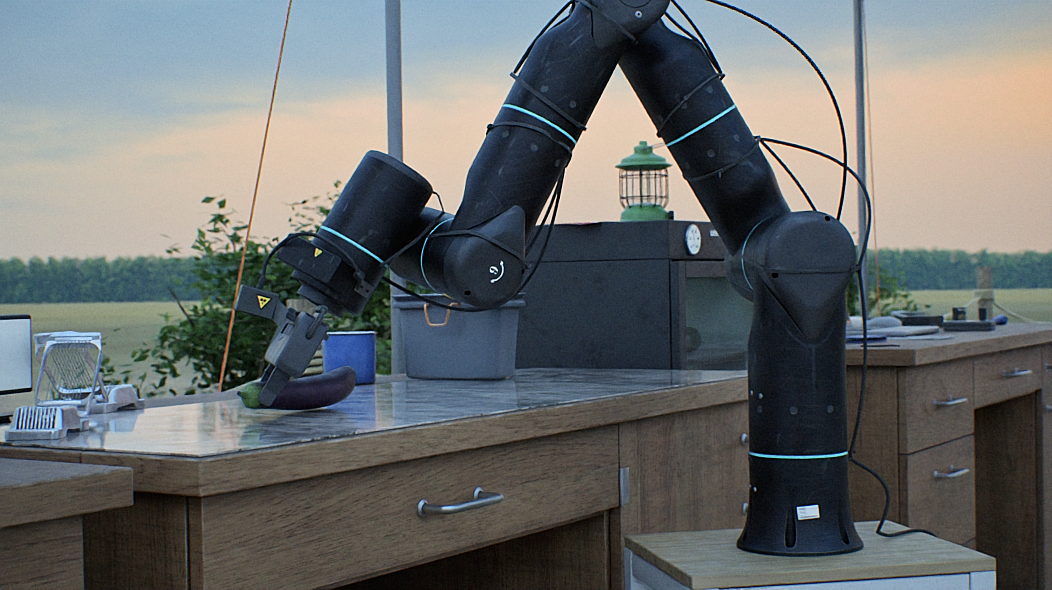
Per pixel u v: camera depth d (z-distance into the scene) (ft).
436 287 6.228
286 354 5.954
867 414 10.625
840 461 6.301
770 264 6.186
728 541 6.586
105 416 6.334
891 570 5.978
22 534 4.359
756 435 6.356
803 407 6.236
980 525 13.881
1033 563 13.631
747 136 6.498
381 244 6.227
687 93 6.414
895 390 10.516
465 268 6.005
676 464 7.701
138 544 5.042
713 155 6.441
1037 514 13.644
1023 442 13.666
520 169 6.109
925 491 10.799
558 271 9.729
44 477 4.359
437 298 8.302
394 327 9.377
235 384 15.992
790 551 6.195
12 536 4.329
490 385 7.829
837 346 6.294
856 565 5.970
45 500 4.302
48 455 5.117
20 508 4.228
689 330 10.272
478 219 6.085
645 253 9.397
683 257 9.483
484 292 6.066
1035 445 13.651
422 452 5.724
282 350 5.961
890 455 10.541
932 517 10.926
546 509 6.653
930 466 10.901
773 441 6.281
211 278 15.625
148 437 5.393
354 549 5.541
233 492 5.017
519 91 6.189
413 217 6.311
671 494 7.651
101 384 6.460
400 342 9.372
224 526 4.979
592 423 6.792
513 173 6.105
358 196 6.224
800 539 6.210
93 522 5.155
